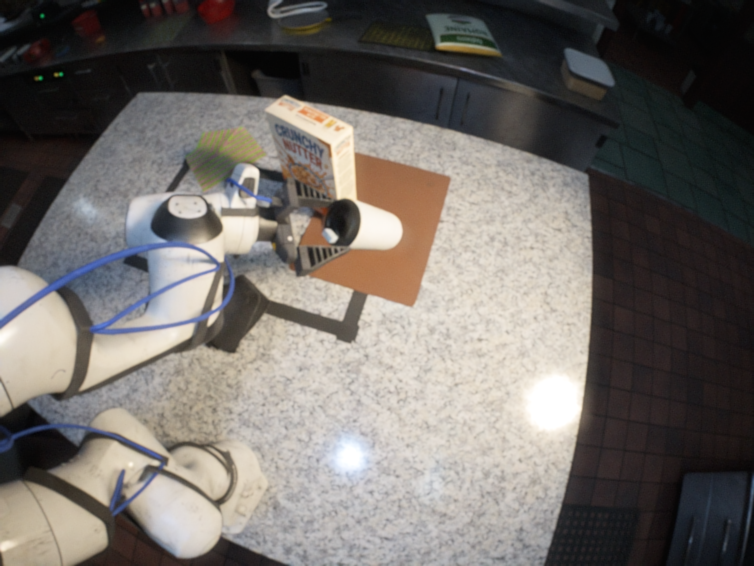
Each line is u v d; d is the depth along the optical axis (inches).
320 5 53.01
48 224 37.86
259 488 26.76
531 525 25.42
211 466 20.09
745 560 25.04
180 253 13.51
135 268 35.08
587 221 38.60
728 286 71.08
